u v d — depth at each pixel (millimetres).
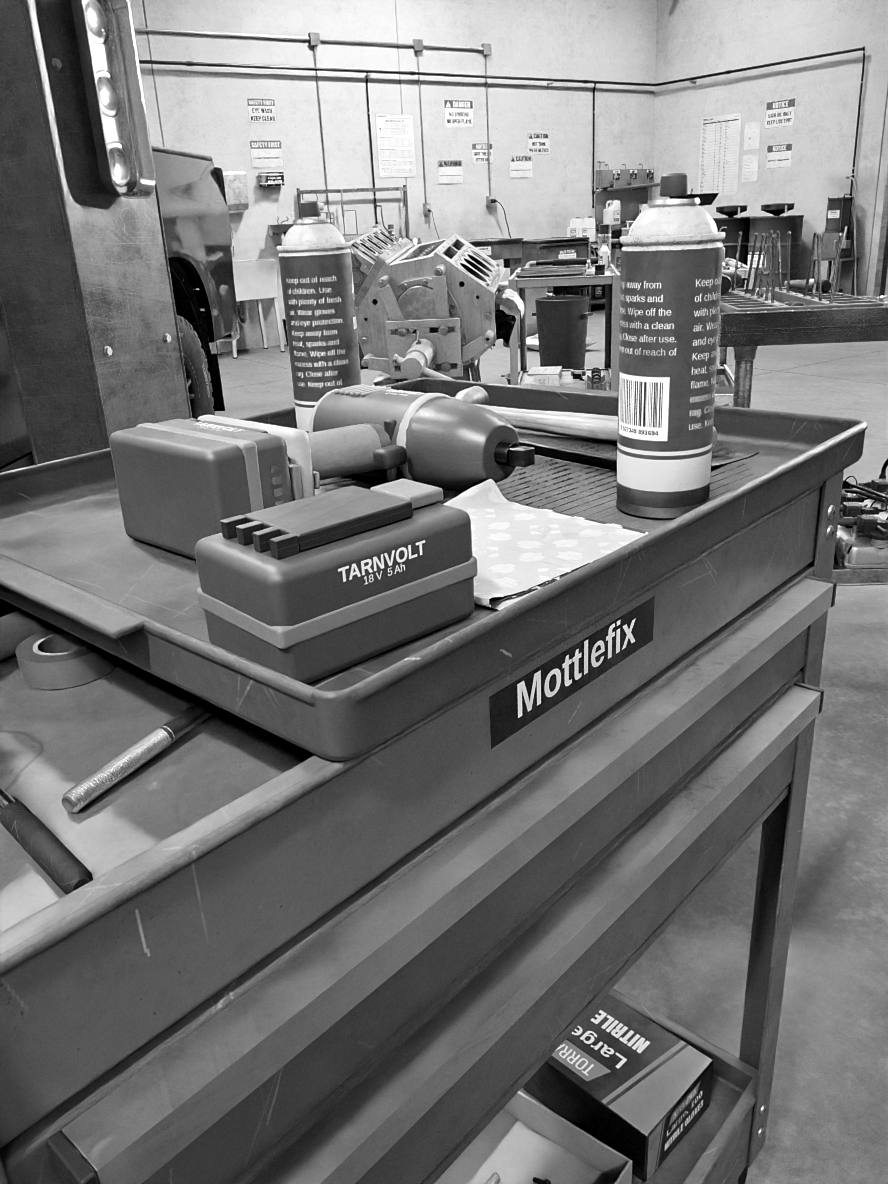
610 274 4755
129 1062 344
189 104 8552
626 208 11794
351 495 488
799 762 848
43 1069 313
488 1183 944
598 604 504
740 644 649
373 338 2872
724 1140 959
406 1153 493
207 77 8572
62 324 1816
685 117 11263
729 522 608
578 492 724
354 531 453
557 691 509
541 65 10522
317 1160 411
